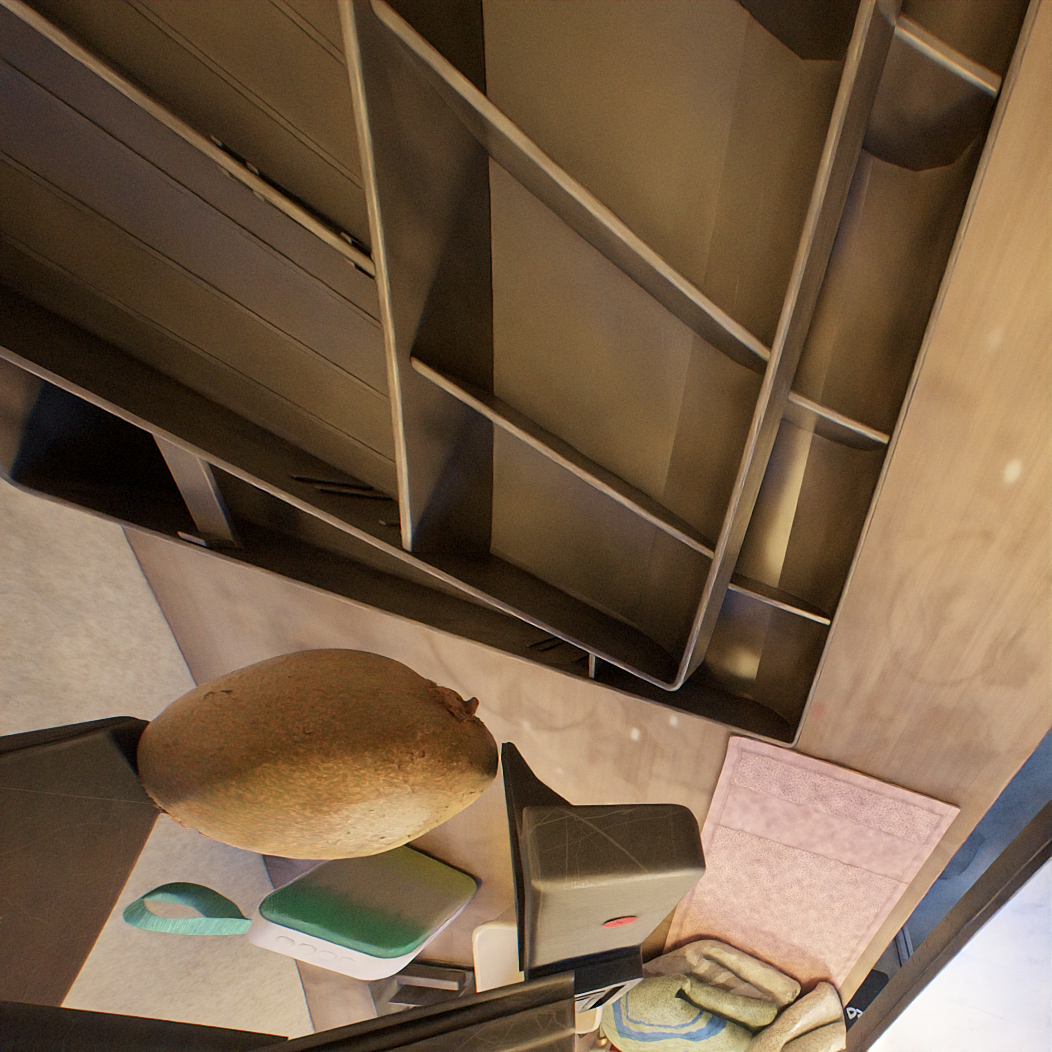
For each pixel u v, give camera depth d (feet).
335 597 0.762
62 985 0.316
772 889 1.298
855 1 0.417
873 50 0.431
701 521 0.650
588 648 0.618
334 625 0.974
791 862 1.238
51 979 0.310
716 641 0.929
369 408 0.636
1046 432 0.757
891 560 0.848
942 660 0.940
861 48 0.395
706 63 0.501
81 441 0.764
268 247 0.576
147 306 0.613
